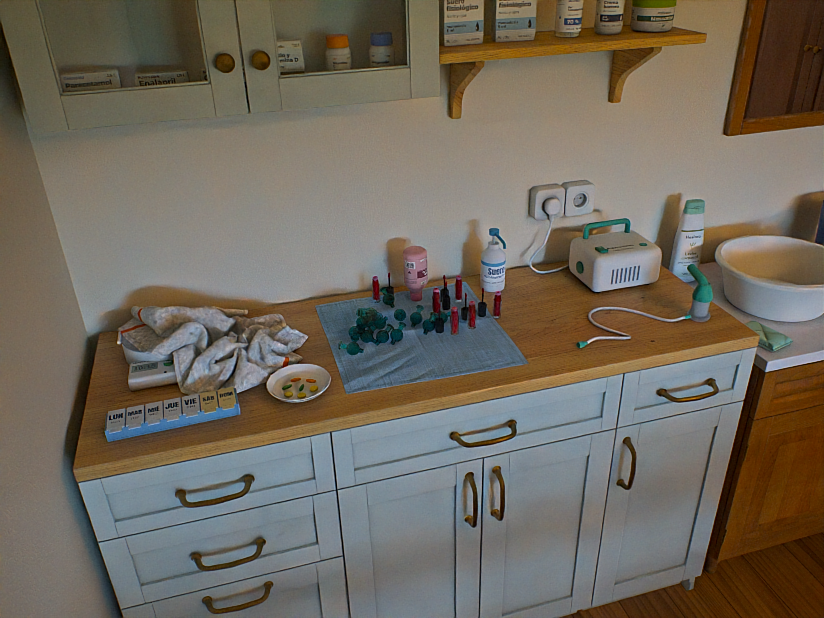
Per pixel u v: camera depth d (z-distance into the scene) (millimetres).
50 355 1347
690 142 1914
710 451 1737
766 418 1733
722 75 1847
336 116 1613
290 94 1349
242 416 1378
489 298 1776
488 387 1442
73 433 1419
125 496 1321
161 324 1527
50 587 1132
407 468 1477
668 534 1851
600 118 1804
